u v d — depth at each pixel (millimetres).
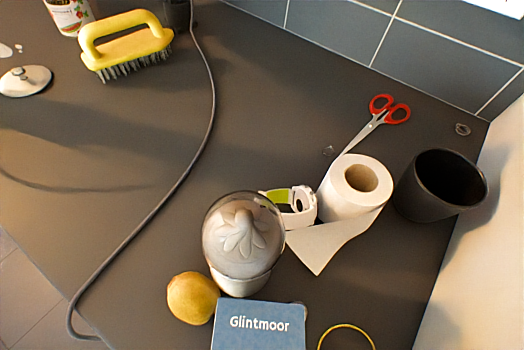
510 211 289
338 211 334
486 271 267
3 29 572
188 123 458
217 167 414
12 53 532
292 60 567
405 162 438
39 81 484
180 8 559
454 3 418
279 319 198
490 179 372
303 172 417
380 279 337
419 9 449
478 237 314
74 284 316
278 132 458
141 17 471
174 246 346
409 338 304
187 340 292
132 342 289
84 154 414
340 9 524
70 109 461
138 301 310
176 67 535
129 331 294
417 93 532
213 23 627
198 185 395
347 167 334
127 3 654
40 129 435
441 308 297
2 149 411
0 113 448
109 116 457
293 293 323
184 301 273
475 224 337
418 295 329
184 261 336
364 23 515
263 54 573
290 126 467
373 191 317
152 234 353
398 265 348
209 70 527
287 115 481
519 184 304
